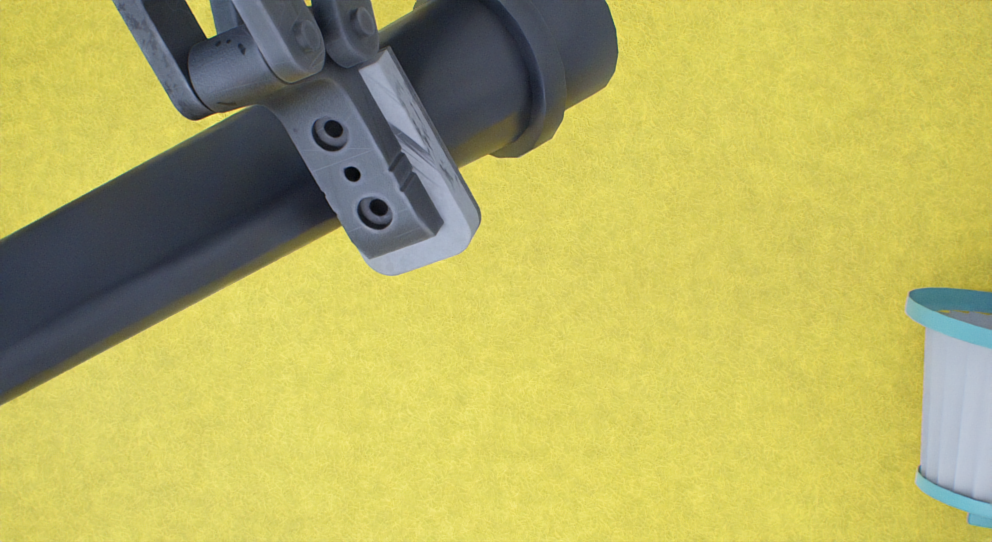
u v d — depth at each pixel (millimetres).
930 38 693
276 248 415
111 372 691
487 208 692
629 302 689
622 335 689
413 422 688
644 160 692
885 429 685
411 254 421
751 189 691
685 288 689
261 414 689
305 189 418
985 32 693
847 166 691
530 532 685
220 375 690
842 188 690
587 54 458
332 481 687
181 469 689
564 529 685
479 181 693
